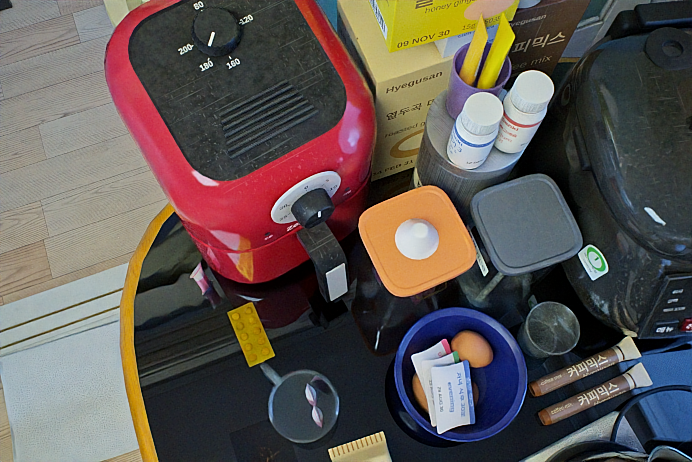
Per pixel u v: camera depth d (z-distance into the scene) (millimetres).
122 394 1518
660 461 698
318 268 728
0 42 1867
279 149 639
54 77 1828
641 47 732
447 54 703
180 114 631
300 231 737
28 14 1902
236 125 637
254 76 647
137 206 1694
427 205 718
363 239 702
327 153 649
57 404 1508
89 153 1746
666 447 589
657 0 1141
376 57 705
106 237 1663
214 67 643
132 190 1710
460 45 696
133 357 848
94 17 1901
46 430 1487
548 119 859
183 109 632
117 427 1491
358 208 801
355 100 659
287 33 659
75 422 1495
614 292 766
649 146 683
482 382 834
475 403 794
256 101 644
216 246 709
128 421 1496
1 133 1764
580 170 779
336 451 782
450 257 697
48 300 1601
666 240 671
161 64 636
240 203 632
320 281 769
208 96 638
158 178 649
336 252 731
